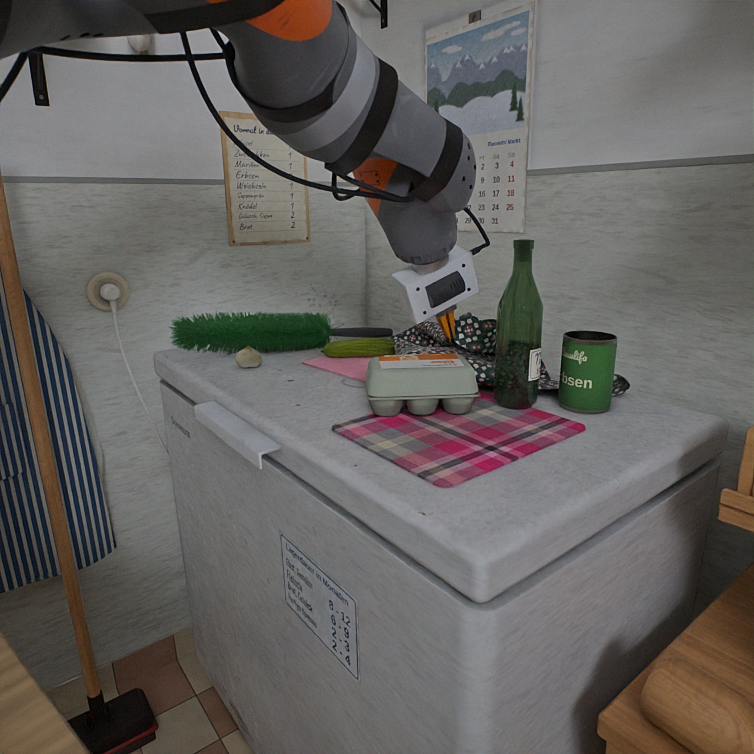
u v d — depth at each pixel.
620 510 0.609
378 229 1.491
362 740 0.723
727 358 0.857
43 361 1.082
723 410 0.876
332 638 0.737
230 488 0.953
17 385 1.072
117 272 1.172
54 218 1.080
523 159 1.084
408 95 0.617
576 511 0.552
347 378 0.980
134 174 1.153
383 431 0.731
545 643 0.568
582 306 1.045
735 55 0.775
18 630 1.196
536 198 1.082
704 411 0.899
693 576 0.809
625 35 0.891
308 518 0.729
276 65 0.485
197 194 1.240
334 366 1.041
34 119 1.027
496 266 1.193
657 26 0.850
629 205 0.938
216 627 1.194
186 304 1.277
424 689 0.582
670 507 0.697
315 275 1.472
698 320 0.882
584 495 0.571
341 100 0.550
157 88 1.144
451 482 0.591
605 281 0.998
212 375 1.008
